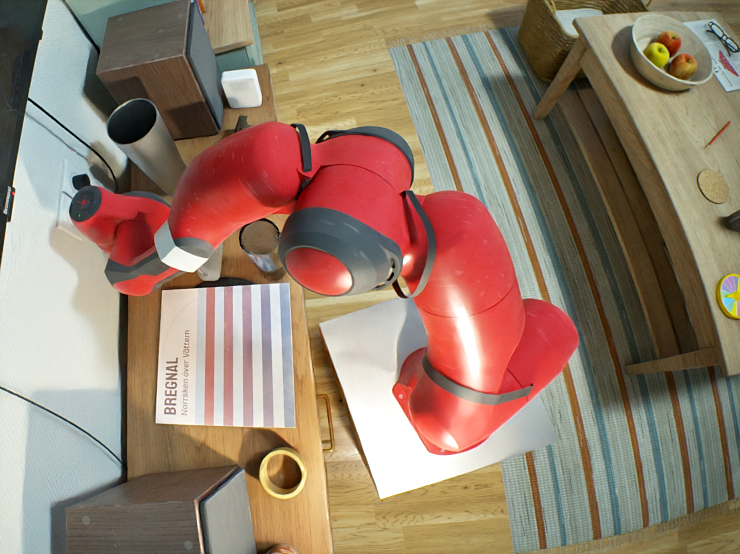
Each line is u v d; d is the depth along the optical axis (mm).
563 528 999
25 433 638
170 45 845
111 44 903
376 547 1138
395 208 373
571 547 977
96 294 931
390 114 1608
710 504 855
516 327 394
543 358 448
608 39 982
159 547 526
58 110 879
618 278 1170
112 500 597
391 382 828
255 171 407
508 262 365
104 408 886
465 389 439
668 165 835
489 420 447
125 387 995
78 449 768
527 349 455
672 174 825
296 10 1943
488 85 1522
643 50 907
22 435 631
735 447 876
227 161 429
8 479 583
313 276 370
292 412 807
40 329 720
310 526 733
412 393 517
